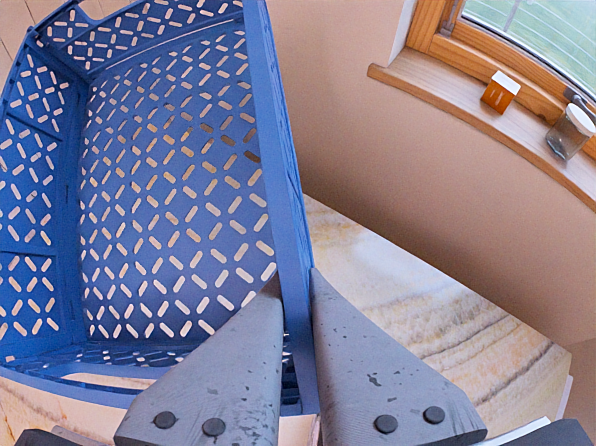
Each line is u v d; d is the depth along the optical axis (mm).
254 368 62
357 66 486
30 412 329
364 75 494
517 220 529
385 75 450
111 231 240
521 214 510
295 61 550
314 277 117
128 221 239
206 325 461
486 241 641
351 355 66
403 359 62
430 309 483
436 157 551
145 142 249
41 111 203
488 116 411
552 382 393
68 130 243
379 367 60
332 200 904
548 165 373
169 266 228
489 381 411
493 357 434
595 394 447
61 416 343
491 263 688
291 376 113
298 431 382
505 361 428
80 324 225
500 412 379
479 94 444
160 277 228
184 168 240
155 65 265
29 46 166
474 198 568
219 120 243
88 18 187
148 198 579
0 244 148
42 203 206
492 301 817
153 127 688
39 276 190
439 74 462
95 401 99
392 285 505
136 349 202
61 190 229
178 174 240
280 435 378
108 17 196
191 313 221
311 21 450
